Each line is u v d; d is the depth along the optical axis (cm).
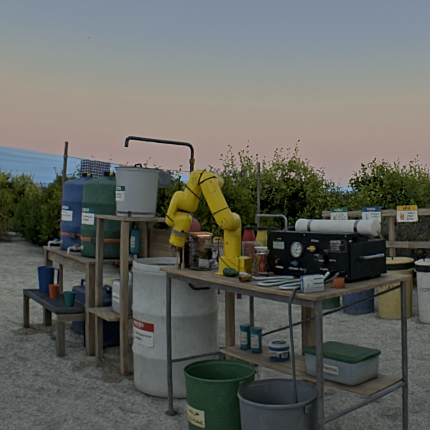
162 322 235.2
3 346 269.3
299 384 170.2
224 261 211.2
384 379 186.0
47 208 926.5
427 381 249.3
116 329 313.9
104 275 632.9
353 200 795.2
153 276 243.4
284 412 145.0
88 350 279.3
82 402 203.1
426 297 394.7
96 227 322.9
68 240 347.9
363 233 207.1
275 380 172.6
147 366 228.8
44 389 211.4
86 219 326.8
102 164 518.6
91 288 294.3
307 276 168.0
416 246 458.7
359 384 181.4
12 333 302.4
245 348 233.1
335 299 474.6
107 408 200.4
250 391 165.7
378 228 206.8
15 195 1489.6
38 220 936.8
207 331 245.1
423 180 886.4
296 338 357.0
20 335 301.0
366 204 731.7
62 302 303.6
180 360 215.6
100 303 288.5
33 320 348.4
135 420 190.9
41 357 261.7
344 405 220.7
